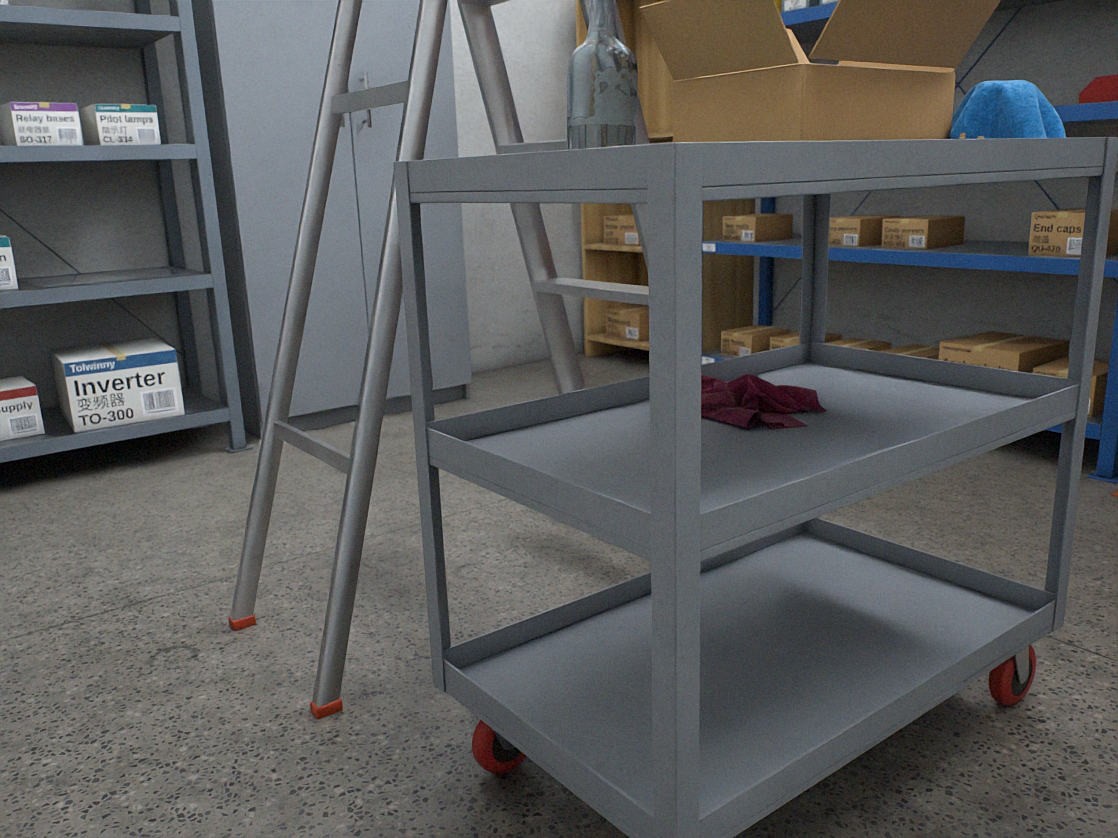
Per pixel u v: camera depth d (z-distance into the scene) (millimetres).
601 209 4064
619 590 1433
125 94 2931
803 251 1559
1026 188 2822
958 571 1463
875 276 3291
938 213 3061
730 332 3354
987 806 1184
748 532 873
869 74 1061
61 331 2943
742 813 948
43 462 2848
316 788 1267
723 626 1360
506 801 1227
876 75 1069
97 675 1584
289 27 2799
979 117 1169
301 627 1728
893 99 1097
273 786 1275
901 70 1096
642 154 757
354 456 1409
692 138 1136
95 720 1449
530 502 985
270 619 1765
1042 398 1185
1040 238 2416
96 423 2659
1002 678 1361
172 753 1357
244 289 2881
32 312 2884
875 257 2767
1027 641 1291
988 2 1090
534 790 1247
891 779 1243
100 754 1361
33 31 2523
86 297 2559
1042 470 2445
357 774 1294
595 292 1833
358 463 1407
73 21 2422
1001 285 2938
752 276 3724
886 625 1345
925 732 1342
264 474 1695
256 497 1695
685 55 1094
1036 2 2645
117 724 1436
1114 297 2681
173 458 2840
